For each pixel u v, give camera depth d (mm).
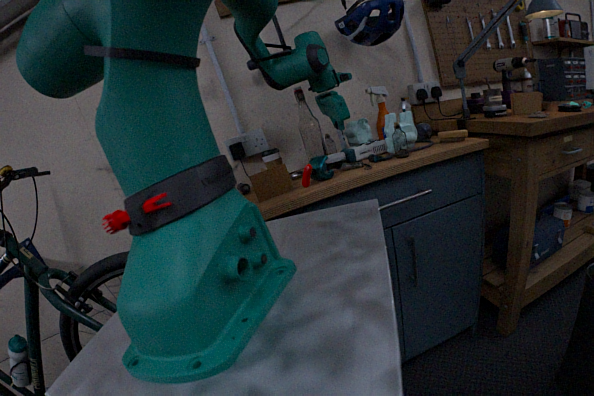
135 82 173
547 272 953
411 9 802
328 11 771
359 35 782
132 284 220
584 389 622
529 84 956
